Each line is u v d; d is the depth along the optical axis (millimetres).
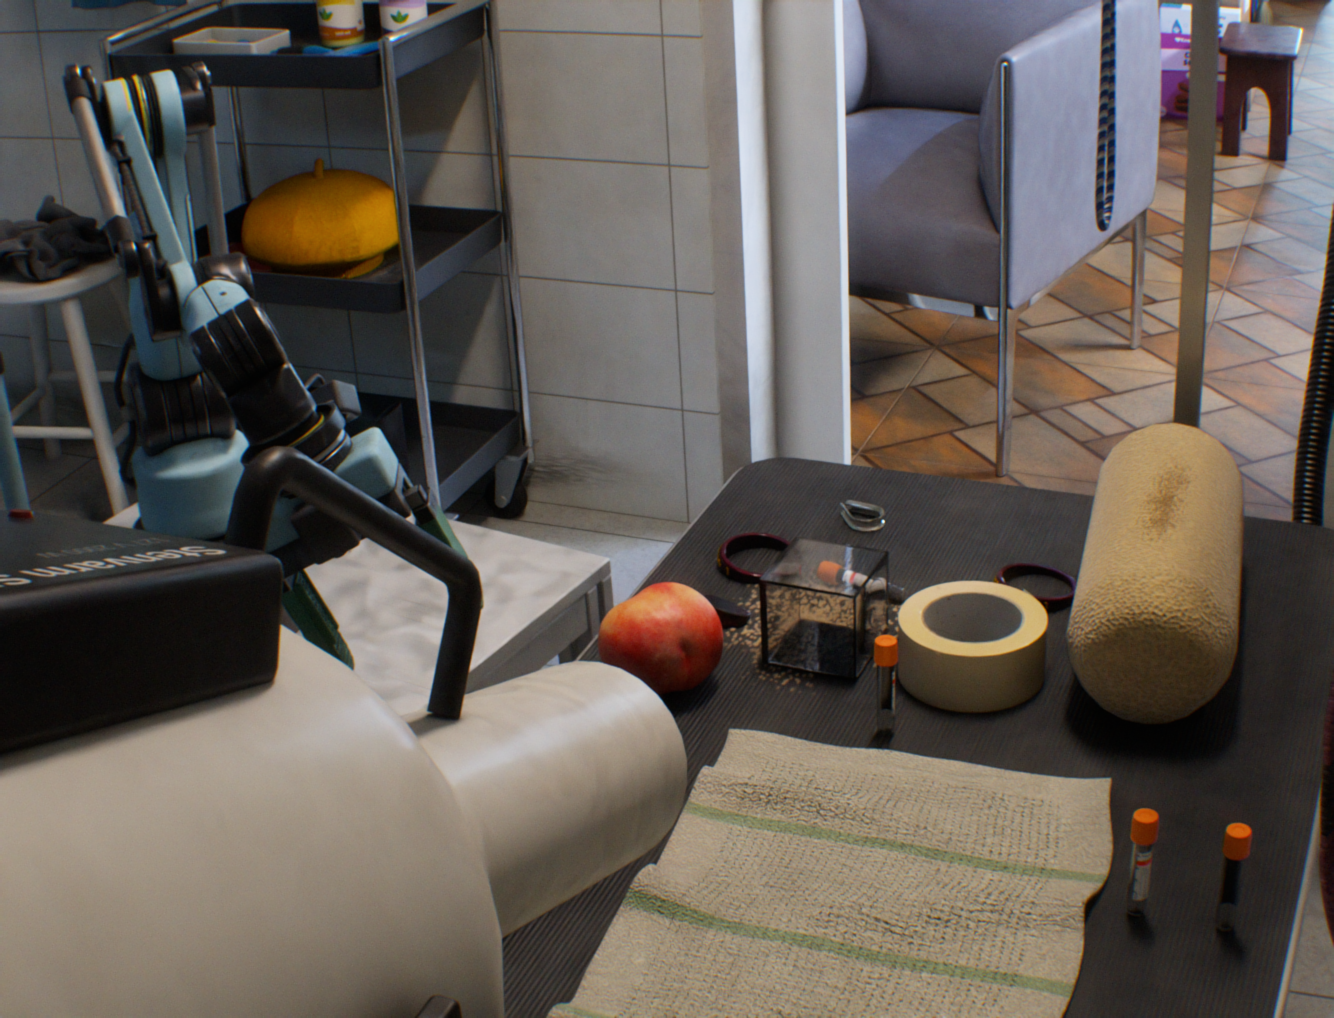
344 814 434
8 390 3558
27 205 3334
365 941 420
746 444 3000
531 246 2975
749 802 1324
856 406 3481
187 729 414
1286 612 1534
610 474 3110
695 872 1261
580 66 2804
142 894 363
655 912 1221
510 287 2957
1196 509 1438
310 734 445
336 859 423
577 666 744
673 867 1266
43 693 370
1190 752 1363
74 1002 333
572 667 741
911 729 1413
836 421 3074
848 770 1361
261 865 399
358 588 1673
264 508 510
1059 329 3780
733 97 2746
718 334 2931
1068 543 1661
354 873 426
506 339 3069
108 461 3085
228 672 434
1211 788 1321
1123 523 1430
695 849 1283
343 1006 406
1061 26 3036
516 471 3080
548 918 1232
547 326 3029
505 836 600
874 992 1146
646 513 3117
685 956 1186
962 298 3091
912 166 3167
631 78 2782
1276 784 1319
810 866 1263
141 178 1312
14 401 3564
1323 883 586
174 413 1498
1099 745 1379
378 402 3178
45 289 2972
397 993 427
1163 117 5190
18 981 323
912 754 1371
